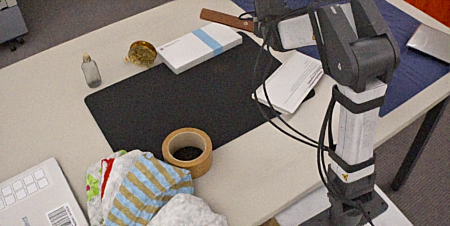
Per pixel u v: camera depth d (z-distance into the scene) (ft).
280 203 2.596
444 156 5.730
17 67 3.642
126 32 3.952
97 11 8.694
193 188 2.694
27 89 3.422
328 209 2.686
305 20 2.229
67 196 2.616
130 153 2.699
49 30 8.272
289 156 2.855
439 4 5.640
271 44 2.649
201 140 2.808
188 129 2.832
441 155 5.745
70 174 2.789
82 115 3.185
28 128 3.102
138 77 3.460
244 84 3.362
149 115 3.148
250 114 3.127
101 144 2.974
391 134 3.005
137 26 4.016
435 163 5.650
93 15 8.588
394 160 5.723
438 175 5.502
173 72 3.491
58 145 2.975
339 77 1.937
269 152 2.885
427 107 3.157
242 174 2.762
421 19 4.020
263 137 2.982
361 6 1.926
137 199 2.356
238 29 3.926
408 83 3.339
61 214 2.521
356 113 1.989
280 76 3.360
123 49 3.762
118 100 3.273
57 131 3.073
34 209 2.546
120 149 2.921
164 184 2.470
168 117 3.128
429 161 5.680
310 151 2.880
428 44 3.614
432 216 5.058
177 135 2.801
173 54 3.552
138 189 2.388
